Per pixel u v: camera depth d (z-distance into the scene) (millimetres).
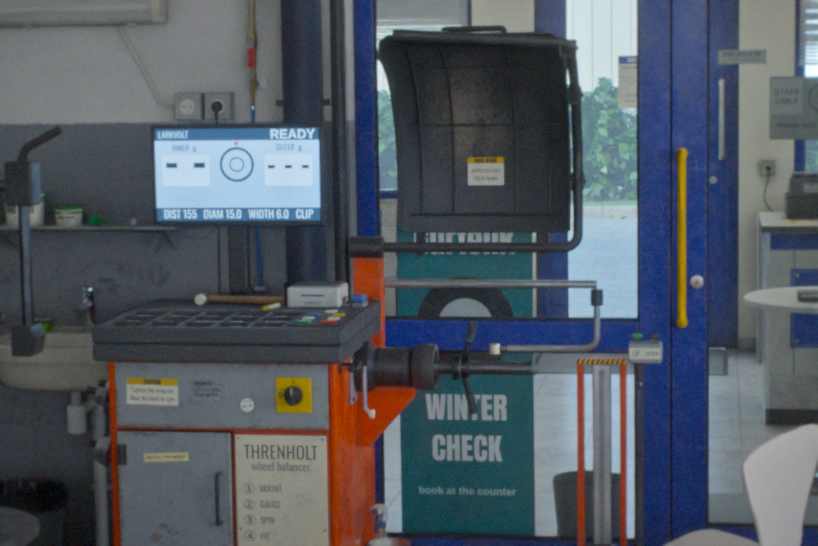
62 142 6371
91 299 6312
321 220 5863
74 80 6340
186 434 5466
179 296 6367
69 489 6504
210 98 6225
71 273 6417
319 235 6141
